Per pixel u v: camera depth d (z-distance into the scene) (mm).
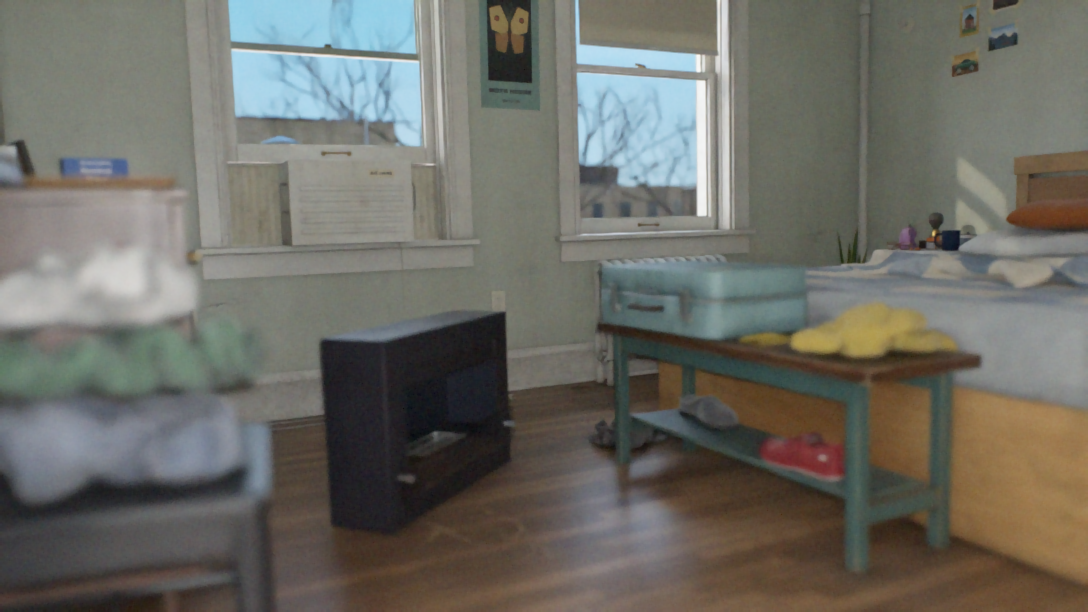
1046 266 2163
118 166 2255
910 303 2097
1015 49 3925
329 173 3277
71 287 1011
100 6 3026
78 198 1391
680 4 4197
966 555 1870
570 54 3873
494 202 3779
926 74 4368
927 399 2019
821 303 2353
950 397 1883
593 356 4062
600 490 2395
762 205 4481
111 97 3064
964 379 1961
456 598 1725
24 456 950
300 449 2937
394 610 1678
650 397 3643
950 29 4224
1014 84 3941
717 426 2434
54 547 953
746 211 4409
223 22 3302
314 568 1898
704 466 2601
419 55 3694
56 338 1403
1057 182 3731
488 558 1928
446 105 3625
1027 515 1808
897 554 1886
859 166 4694
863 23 4602
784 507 2213
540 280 3914
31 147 2963
